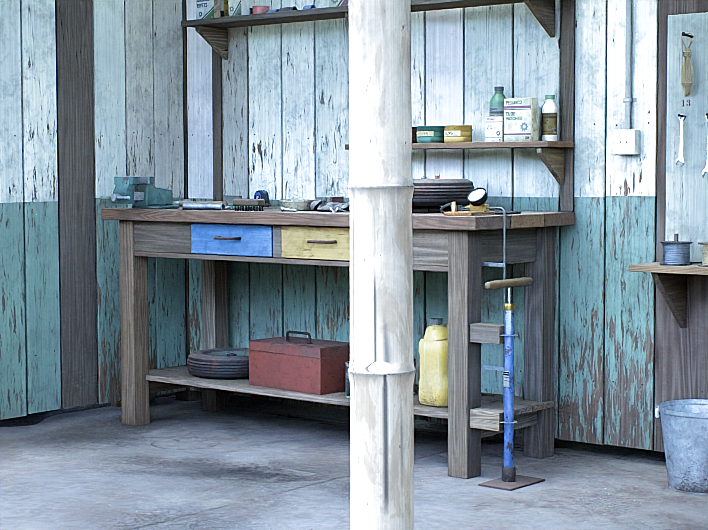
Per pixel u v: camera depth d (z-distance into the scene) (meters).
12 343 5.800
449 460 4.924
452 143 5.349
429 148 5.418
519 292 5.409
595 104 5.169
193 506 4.500
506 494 4.655
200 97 6.397
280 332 6.169
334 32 5.903
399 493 2.376
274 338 5.692
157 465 5.125
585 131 5.200
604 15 5.129
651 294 5.069
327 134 5.952
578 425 5.278
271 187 6.160
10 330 5.790
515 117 5.194
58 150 5.943
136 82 6.239
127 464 5.144
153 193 5.799
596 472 4.988
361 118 2.343
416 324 5.715
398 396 2.366
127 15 6.187
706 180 4.893
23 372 5.846
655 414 4.734
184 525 4.256
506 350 4.788
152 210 5.717
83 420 6.050
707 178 4.891
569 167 5.234
